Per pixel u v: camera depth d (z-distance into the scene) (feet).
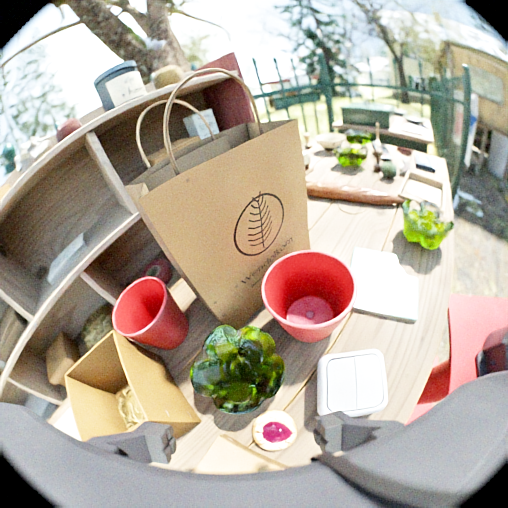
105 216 1.118
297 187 0.823
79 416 0.414
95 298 1.262
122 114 0.717
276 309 0.812
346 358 0.597
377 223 1.248
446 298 0.744
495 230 3.358
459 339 0.834
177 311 0.925
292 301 0.978
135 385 0.518
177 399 0.686
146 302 1.027
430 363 0.580
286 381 0.748
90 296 1.222
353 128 2.485
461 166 2.728
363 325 0.828
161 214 0.491
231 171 0.566
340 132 2.737
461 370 0.687
